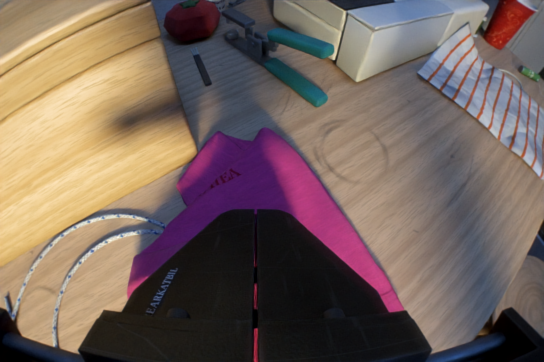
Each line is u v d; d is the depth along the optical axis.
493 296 0.165
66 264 0.177
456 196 0.210
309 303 0.063
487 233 0.192
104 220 0.196
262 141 0.200
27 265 0.173
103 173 0.172
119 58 0.117
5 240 0.152
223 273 0.074
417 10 0.236
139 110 0.150
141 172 0.196
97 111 0.132
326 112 0.253
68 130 0.128
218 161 0.213
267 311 0.060
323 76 0.279
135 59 0.122
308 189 0.196
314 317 0.058
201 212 0.186
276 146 0.203
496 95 0.280
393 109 0.259
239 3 0.366
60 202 0.165
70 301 0.163
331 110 0.254
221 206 0.189
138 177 0.198
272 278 0.073
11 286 0.162
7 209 0.135
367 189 0.213
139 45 0.119
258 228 0.101
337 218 0.189
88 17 0.090
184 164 0.220
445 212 0.203
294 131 0.240
